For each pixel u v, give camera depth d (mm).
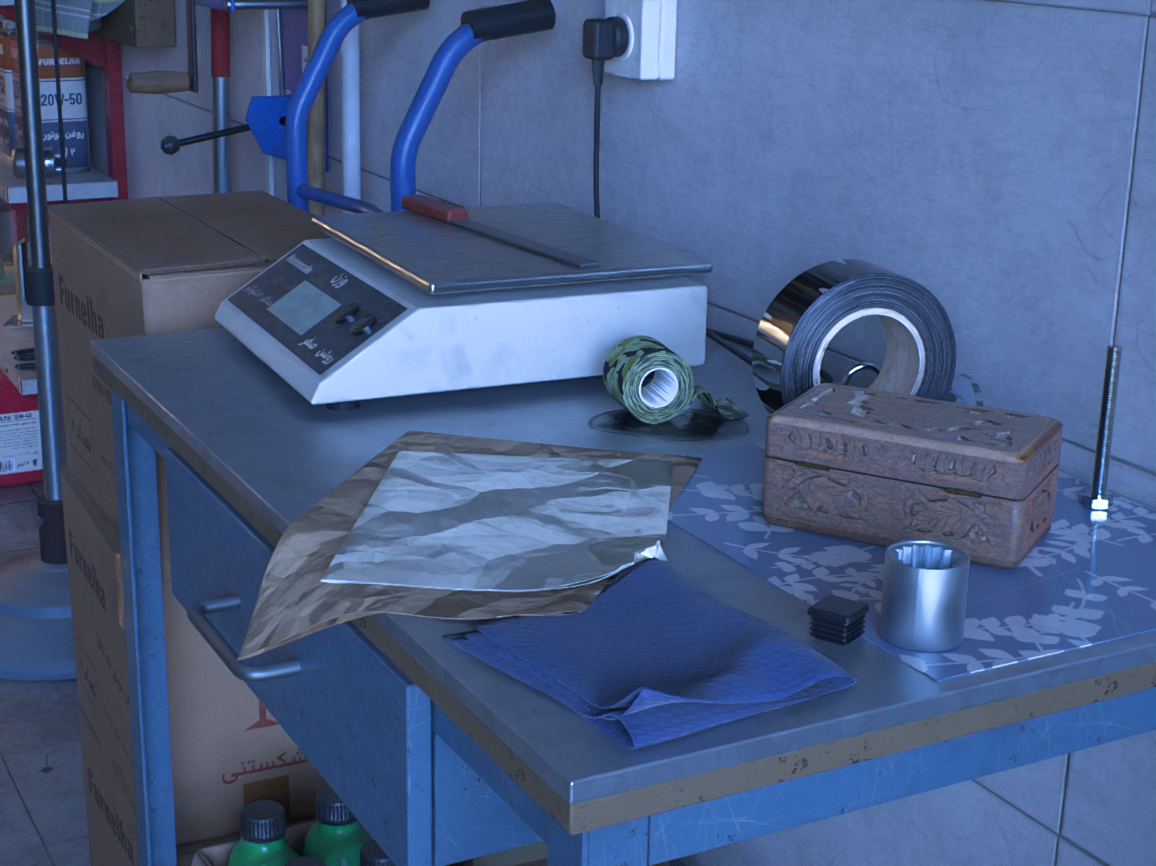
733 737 833
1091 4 1164
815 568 1042
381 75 2246
